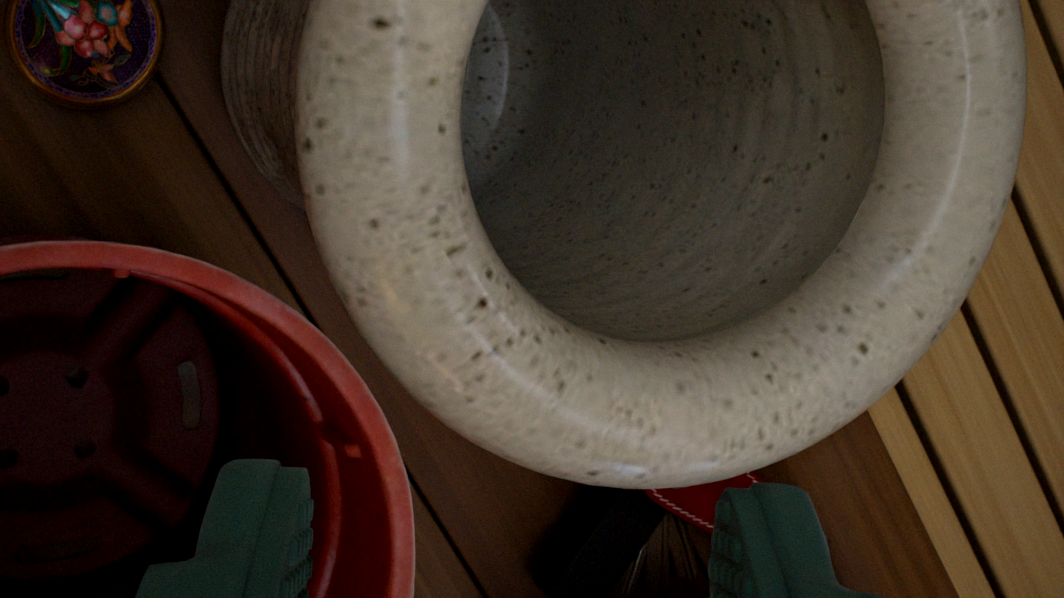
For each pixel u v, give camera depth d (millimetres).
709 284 356
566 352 293
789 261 340
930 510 1007
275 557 166
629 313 353
